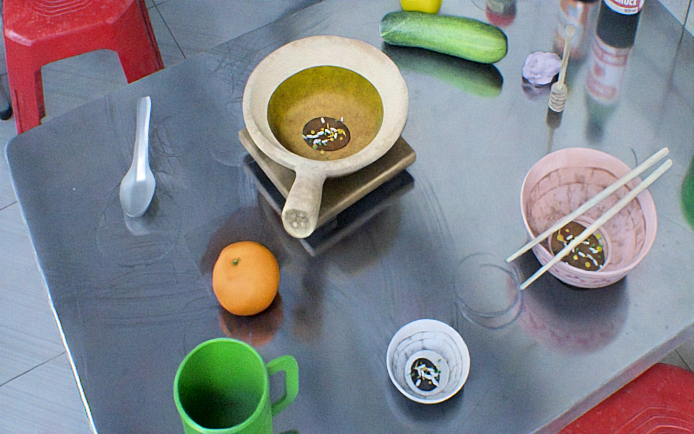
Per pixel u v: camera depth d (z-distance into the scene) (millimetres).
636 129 1088
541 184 984
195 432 764
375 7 1219
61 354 1804
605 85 1132
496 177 1045
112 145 1079
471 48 1124
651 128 1089
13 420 1713
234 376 839
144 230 1004
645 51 1171
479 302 947
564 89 1089
